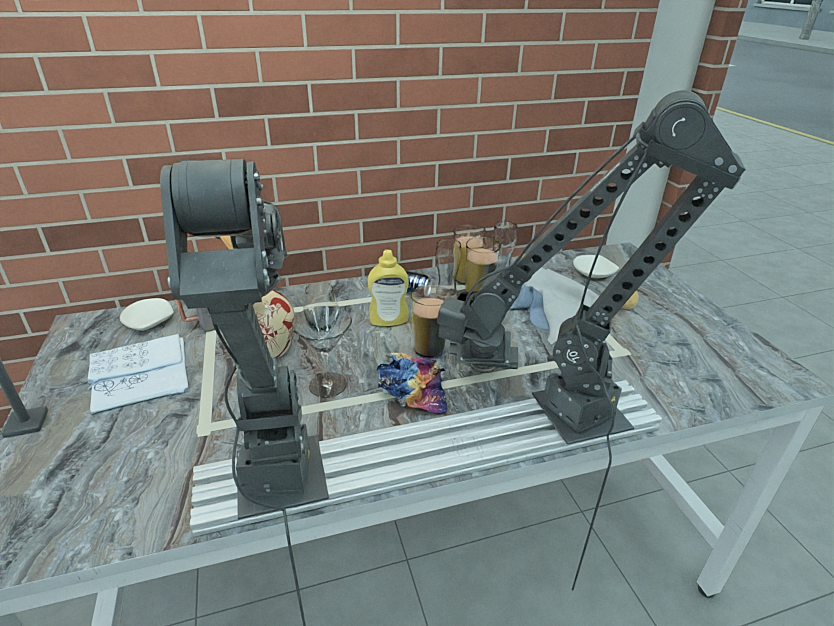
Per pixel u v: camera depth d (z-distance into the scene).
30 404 1.073
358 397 1.105
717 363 1.219
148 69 1.212
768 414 1.104
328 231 1.542
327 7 1.252
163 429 1.022
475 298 0.948
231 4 1.195
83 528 0.844
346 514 0.890
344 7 1.262
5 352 1.448
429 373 1.152
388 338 1.279
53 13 1.113
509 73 1.459
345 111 1.384
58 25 1.125
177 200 0.494
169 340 1.230
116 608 1.299
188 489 0.909
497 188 1.631
